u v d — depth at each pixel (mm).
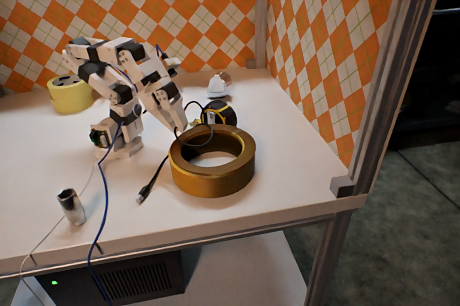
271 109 776
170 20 892
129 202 530
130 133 622
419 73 2071
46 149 673
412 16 349
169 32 911
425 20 355
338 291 1104
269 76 946
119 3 841
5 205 536
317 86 653
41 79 918
